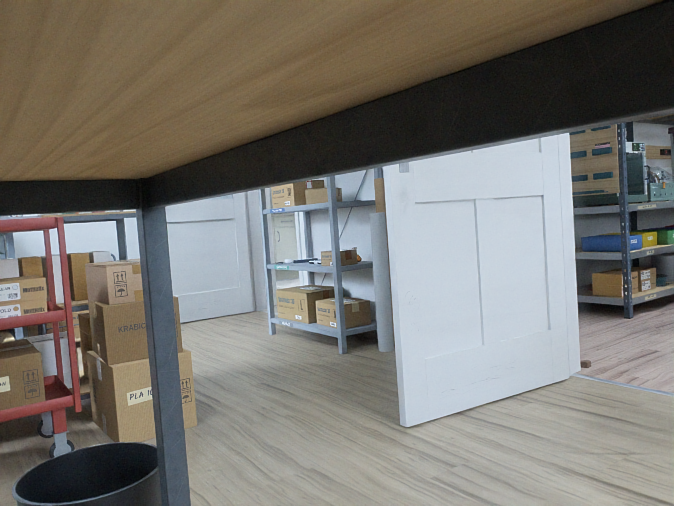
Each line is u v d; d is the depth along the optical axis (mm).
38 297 1975
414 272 2057
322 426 2139
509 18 269
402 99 405
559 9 261
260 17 245
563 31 295
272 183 575
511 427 2000
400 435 1998
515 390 2322
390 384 2608
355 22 260
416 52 315
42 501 1151
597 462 1686
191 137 552
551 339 2427
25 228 1876
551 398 2268
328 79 362
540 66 312
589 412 2089
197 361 3329
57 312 1931
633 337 3166
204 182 722
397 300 2026
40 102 368
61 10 222
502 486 1582
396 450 1873
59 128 460
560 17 273
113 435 2124
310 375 2856
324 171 495
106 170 782
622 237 3650
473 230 2216
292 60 313
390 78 371
